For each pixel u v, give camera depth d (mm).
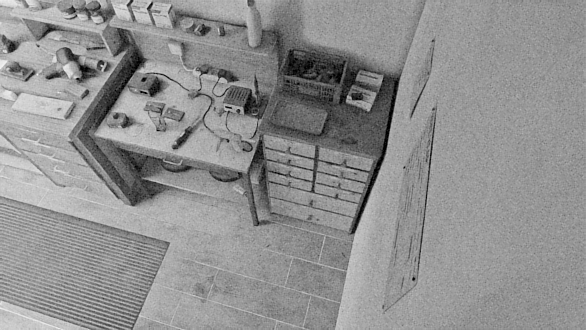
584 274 238
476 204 457
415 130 1046
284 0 1735
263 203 2693
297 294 2377
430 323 522
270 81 2176
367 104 1801
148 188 2644
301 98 1882
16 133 2105
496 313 342
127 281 2415
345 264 2471
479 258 409
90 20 2032
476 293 395
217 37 1876
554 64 343
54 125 1927
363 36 1782
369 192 2148
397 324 714
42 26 2247
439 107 801
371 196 1955
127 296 2370
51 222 2621
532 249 307
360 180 1925
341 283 2410
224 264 2474
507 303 326
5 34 2275
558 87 326
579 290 239
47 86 2061
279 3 1756
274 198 2383
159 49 2203
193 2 1886
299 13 1772
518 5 470
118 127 2029
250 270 2454
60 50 2021
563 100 313
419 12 1603
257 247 2532
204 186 2488
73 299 2360
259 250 2521
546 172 314
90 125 2059
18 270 2452
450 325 446
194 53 2152
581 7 317
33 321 2296
